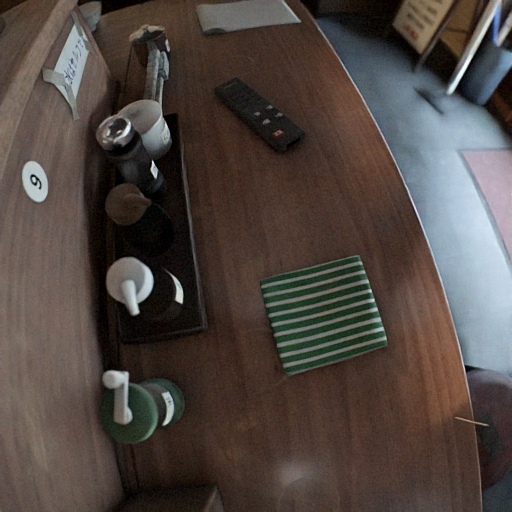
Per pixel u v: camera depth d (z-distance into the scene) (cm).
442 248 121.0
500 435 48.8
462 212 126.3
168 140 40.5
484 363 103.6
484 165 134.2
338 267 34.4
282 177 39.9
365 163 40.2
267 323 33.8
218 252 36.8
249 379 31.9
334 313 33.1
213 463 29.0
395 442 28.6
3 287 18.6
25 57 19.8
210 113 44.6
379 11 178.5
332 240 36.7
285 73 47.2
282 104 44.5
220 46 51.2
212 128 43.4
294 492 27.5
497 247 119.8
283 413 30.5
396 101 150.7
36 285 22.9
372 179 39.3
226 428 30.2
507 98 138.6
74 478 20.2
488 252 119.2
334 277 34.2
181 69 49.2
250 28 53.2
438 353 31.5
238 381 31.9
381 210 37.7
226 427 30.3
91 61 37.1
